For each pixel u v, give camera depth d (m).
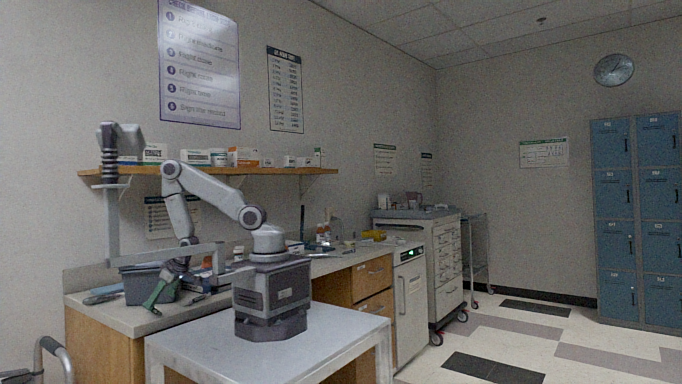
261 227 1.157
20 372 1.299
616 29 3.520
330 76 2.948
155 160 1.652
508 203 4.140
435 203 4.481
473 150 4.369
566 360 2.648
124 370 1.168
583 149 3.708
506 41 3.746
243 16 2.284
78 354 1.414
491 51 4.028
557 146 3.834
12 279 1.386
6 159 1.384
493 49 3.967
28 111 1.440
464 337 3.087
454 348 2.892
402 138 3.872
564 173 3.810
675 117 2.952
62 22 1.538
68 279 1.506
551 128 3.877
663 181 3.000
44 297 1.460
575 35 3.646
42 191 1.466
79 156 1.570
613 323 3.217
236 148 2.006
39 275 1.450
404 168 3.883
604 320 3.256
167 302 1.337
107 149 0.815
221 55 2.146
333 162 2.940
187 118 1.965
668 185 2.982
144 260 0.862
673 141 2.961
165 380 1.215
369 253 2.160
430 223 2.941
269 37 2.448
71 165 1.546
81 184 1.572
